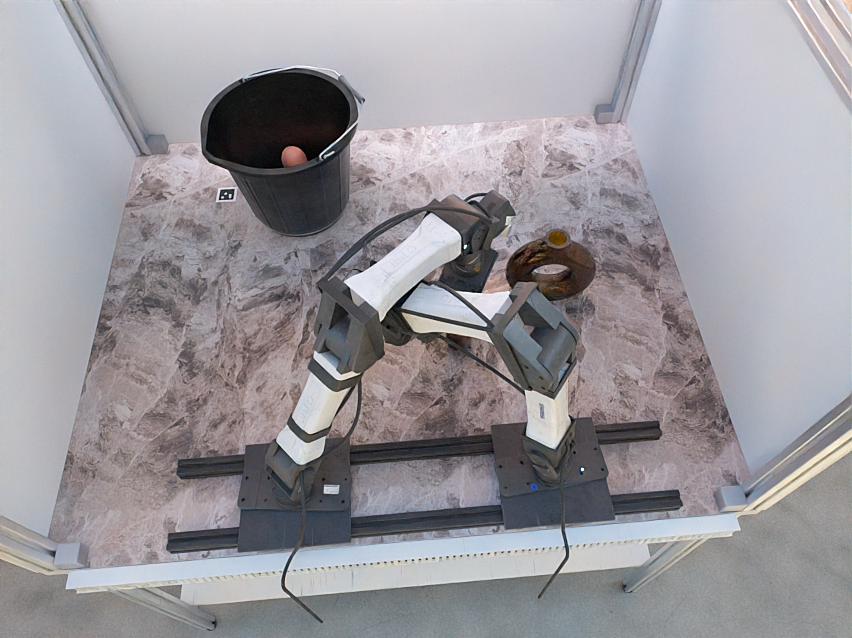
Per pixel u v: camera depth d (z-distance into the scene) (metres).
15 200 1.160
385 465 1.241
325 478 1.182
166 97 1.605
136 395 1.330
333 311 0.927
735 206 1.198
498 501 1.200
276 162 1.623
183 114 1.652
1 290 1.101
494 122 1.750
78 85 1.423
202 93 1.604
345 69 1.579
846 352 0.920
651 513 1.183
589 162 1.663
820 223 0.956
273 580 1.766
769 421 1.138
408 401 1.312
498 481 1.174
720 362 1.304
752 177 1.132
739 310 1.212
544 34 1.542
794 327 1.041
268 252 1.524
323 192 1.420
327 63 1.561
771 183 1.075
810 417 1.017
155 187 1.643
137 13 1.419
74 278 1.343
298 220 1.472
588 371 1.341
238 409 1.309
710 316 1.333
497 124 1.745
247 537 1.137
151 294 1.465
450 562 1.783
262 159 1.589
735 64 1.159
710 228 1.303
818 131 0.944
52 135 1.300
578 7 1.490
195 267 1.504
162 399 1.324
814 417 1.007
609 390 1.317
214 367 1.362
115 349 1.389
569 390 1.319
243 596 1.745
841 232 0.911
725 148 1.218
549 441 1.034
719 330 1.298
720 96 1.222
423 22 1.491
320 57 1.546
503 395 1.315
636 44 1.539
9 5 1.187
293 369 1.356
